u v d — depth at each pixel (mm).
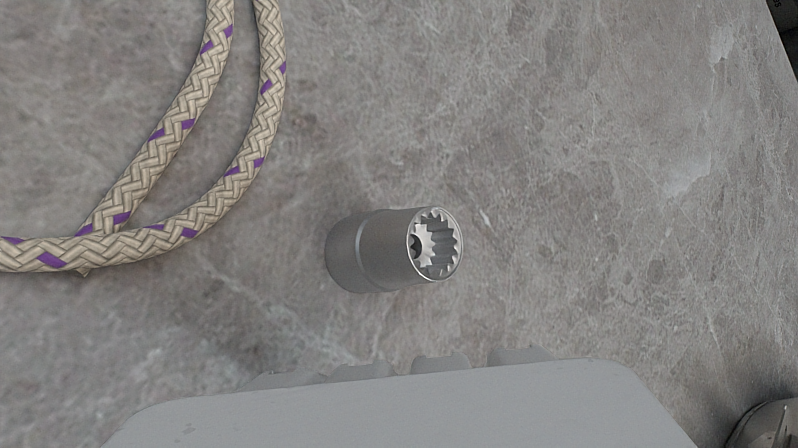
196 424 88
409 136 255
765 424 403
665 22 421
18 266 148
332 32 235
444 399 87
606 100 360
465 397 87
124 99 182
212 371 191
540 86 319
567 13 343
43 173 166
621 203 359
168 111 184
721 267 438
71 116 172
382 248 197
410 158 254
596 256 336
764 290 485
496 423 79
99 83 178
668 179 400
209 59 192
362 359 228
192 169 193
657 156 394
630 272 357
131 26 186
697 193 426
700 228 423
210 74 191
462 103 278
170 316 184
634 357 350
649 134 390
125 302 176
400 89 255
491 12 299
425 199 257
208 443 82
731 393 427
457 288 264
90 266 158
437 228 206
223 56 195
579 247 326
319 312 218
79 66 175
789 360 504
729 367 430
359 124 239
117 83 181
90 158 174
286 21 222
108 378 171
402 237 190
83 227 165
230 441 82
